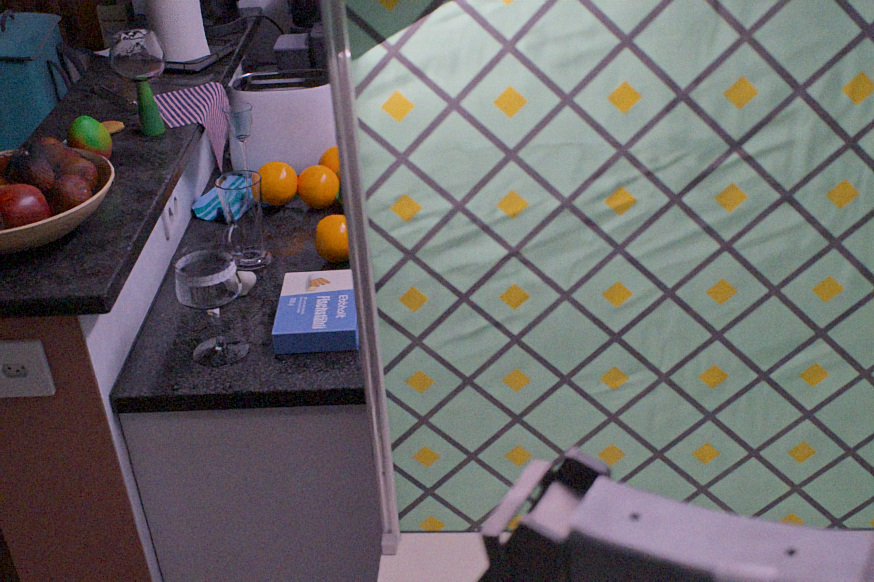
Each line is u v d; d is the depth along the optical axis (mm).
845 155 1046
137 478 1630
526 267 1135
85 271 1425
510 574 664
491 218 1107
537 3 986
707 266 1121
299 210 2013
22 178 1454
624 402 1221
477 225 1112
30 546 1666
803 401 1205
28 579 1705
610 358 1190
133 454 1605
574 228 1107
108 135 1703
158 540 1698
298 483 1628
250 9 2455
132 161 1736
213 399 1530
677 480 1277
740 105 1026
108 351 1542
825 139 1038
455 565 1297
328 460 1602
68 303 1373
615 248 1116
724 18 982
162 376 1570
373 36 1012
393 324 1184
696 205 1084
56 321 1442
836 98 1016
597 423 1239
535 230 1111
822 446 1237
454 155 1072
